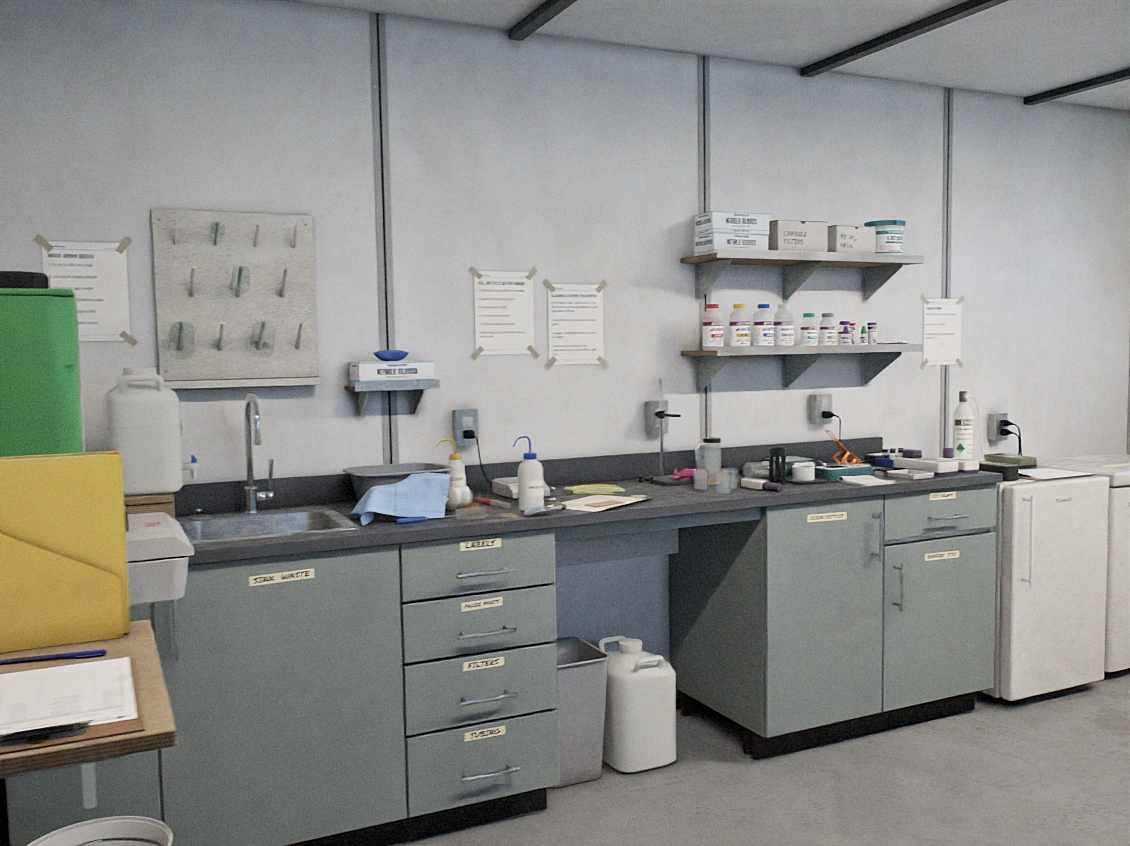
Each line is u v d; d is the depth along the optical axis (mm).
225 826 2519
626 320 3604
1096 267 4657
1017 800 2998
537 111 3404
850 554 3344
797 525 3240
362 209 3169
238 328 3017
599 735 3179
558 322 3485
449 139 3277
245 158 3008
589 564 3602
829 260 3674
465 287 3333
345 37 3113
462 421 3311
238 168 3001
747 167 3786
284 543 2517
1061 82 4140
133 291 2899
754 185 3805
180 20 2907
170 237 2919
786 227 3640
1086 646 3867
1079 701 3813
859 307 4063
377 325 3214
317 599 2583
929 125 4162
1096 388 4710
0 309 1689
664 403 3643
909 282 4170
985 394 4400
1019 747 3390
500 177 3362
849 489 3298
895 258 3809
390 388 3094
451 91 3270
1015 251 4424
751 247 3591
